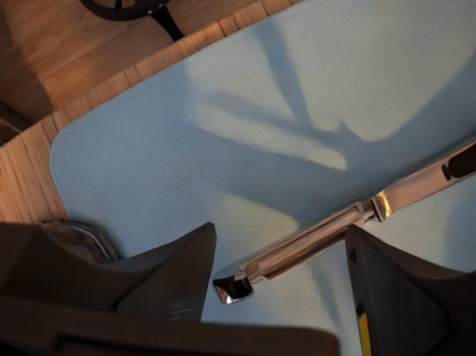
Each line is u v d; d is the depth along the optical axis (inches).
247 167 6.98
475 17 6.37
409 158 6.65
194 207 7.11
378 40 6.62
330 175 6.82
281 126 6.88
